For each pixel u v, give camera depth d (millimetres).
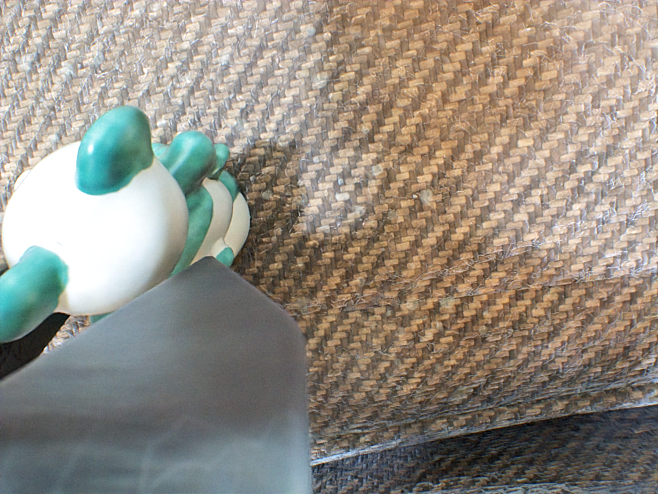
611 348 137
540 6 116
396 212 129
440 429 150
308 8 123
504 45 118
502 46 118
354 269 134
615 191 123
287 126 129
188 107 131
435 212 128
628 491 140
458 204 127
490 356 139
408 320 136
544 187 124
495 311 134
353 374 141
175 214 81
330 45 124
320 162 129
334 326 138
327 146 128
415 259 132
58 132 136
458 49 119
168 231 79
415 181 127
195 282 66
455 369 141
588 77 117
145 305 52
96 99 134
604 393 145
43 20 132
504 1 116
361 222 131
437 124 123
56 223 72
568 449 164
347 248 133
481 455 171
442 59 120
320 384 143
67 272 72
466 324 136
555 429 176
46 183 73
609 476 147
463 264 131
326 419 147
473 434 184
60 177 73
